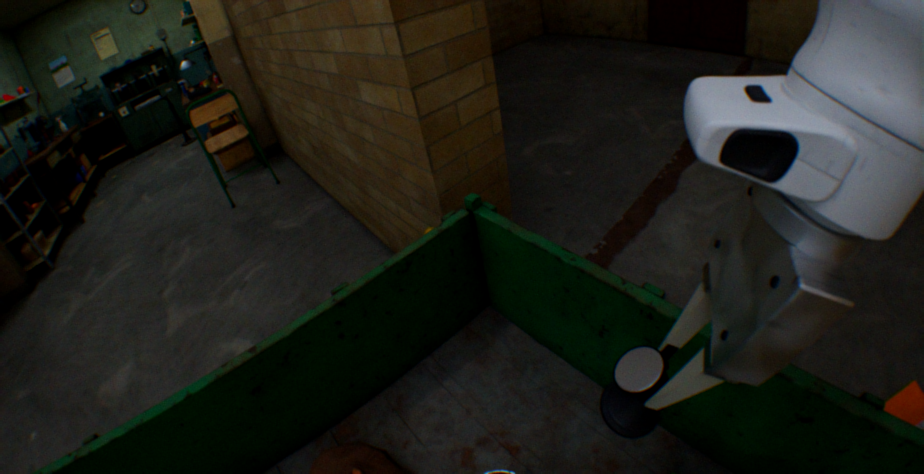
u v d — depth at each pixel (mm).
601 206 1717
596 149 2161
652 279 1280
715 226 1397
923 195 980
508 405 551
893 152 76
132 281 1985
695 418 373
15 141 2809
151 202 3011
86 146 3969
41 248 2337
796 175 110
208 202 2719
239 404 438
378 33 892
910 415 272
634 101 2608
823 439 209
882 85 75
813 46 107
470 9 933
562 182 1959
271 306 1613
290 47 1566
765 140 114
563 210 1762
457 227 600
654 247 1410
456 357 656
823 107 100
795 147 106
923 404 264
